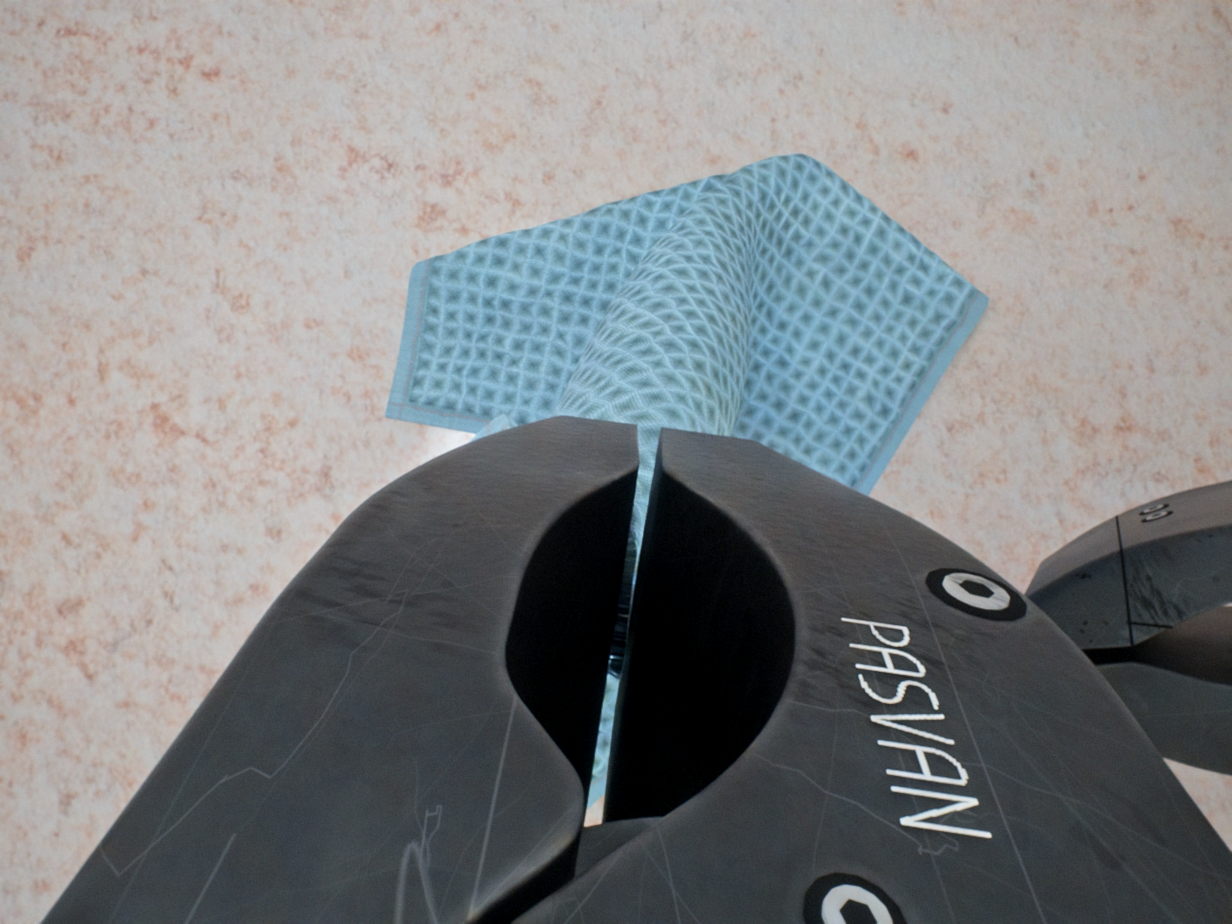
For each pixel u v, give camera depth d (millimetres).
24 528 322
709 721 87
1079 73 342
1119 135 341
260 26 339
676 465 96
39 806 314
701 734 89
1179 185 339
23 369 327
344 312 330
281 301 330
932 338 325
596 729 111
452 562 64
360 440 326
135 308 329
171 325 329
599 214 322
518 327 323
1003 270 335
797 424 324
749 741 74
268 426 326
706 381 201
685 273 239
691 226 265
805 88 340
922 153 339
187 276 331
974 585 70
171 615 320
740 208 288
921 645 62
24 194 332
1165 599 204
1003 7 344
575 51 340
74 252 331
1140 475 330
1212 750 202
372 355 329
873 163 338
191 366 328
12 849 313
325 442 326
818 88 340
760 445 114
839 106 340
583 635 94
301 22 339
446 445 327
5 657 318
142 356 328
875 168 338
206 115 336
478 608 59
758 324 323
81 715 317
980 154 339
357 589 59
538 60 340
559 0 342
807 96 340
